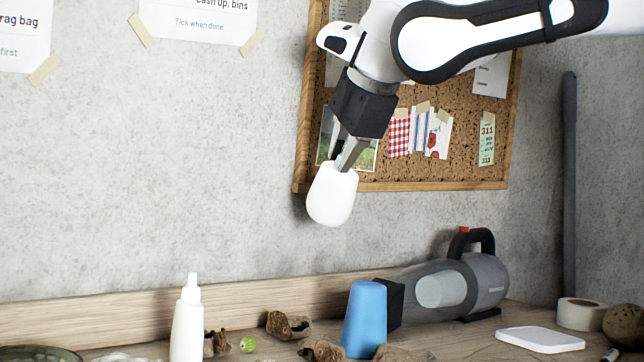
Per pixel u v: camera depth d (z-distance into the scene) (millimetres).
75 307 1455
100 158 1472
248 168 1662
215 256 1639
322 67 1730
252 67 1640
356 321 1566
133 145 1507
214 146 1609
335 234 1817
